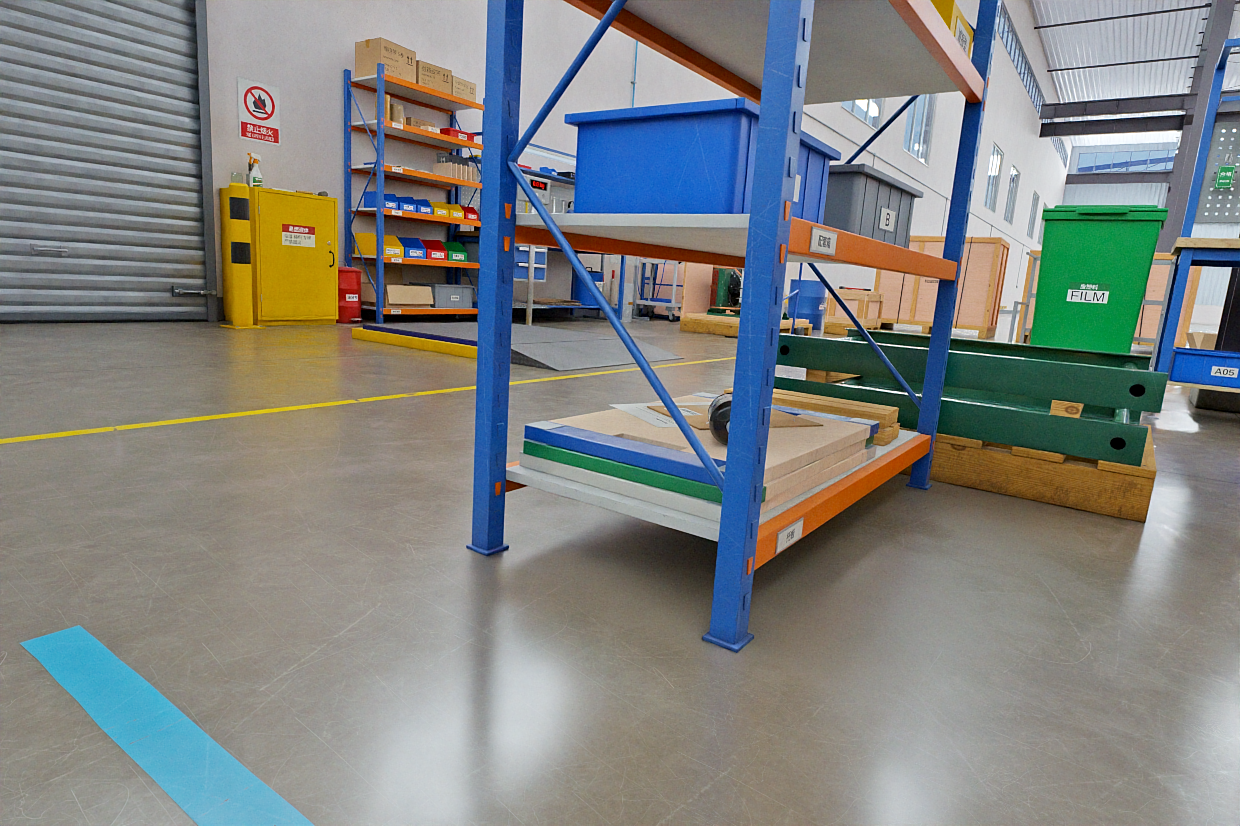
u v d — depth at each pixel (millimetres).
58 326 4027
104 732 701
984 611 1107
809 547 1333
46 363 2787
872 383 2716
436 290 6046
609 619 1001
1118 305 3291
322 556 1150
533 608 1019
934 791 695
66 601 952
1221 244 3018
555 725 758
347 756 690
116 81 4272
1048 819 667
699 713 796
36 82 3965
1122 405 1642
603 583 1118
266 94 5045
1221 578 1313
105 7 4171
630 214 1008
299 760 680
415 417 2244
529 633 948
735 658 919
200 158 4698
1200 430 3003
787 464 1102
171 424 1949
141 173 4432
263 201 4684
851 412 1644
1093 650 1004
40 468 1500
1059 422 1709
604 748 726
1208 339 4954
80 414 1995
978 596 1162
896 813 662
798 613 1058
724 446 1164
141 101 4380
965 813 668
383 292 5598
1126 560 1375
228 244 4896
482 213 1119
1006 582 1228
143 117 4402
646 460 1083
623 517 1433
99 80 4206
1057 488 1718
